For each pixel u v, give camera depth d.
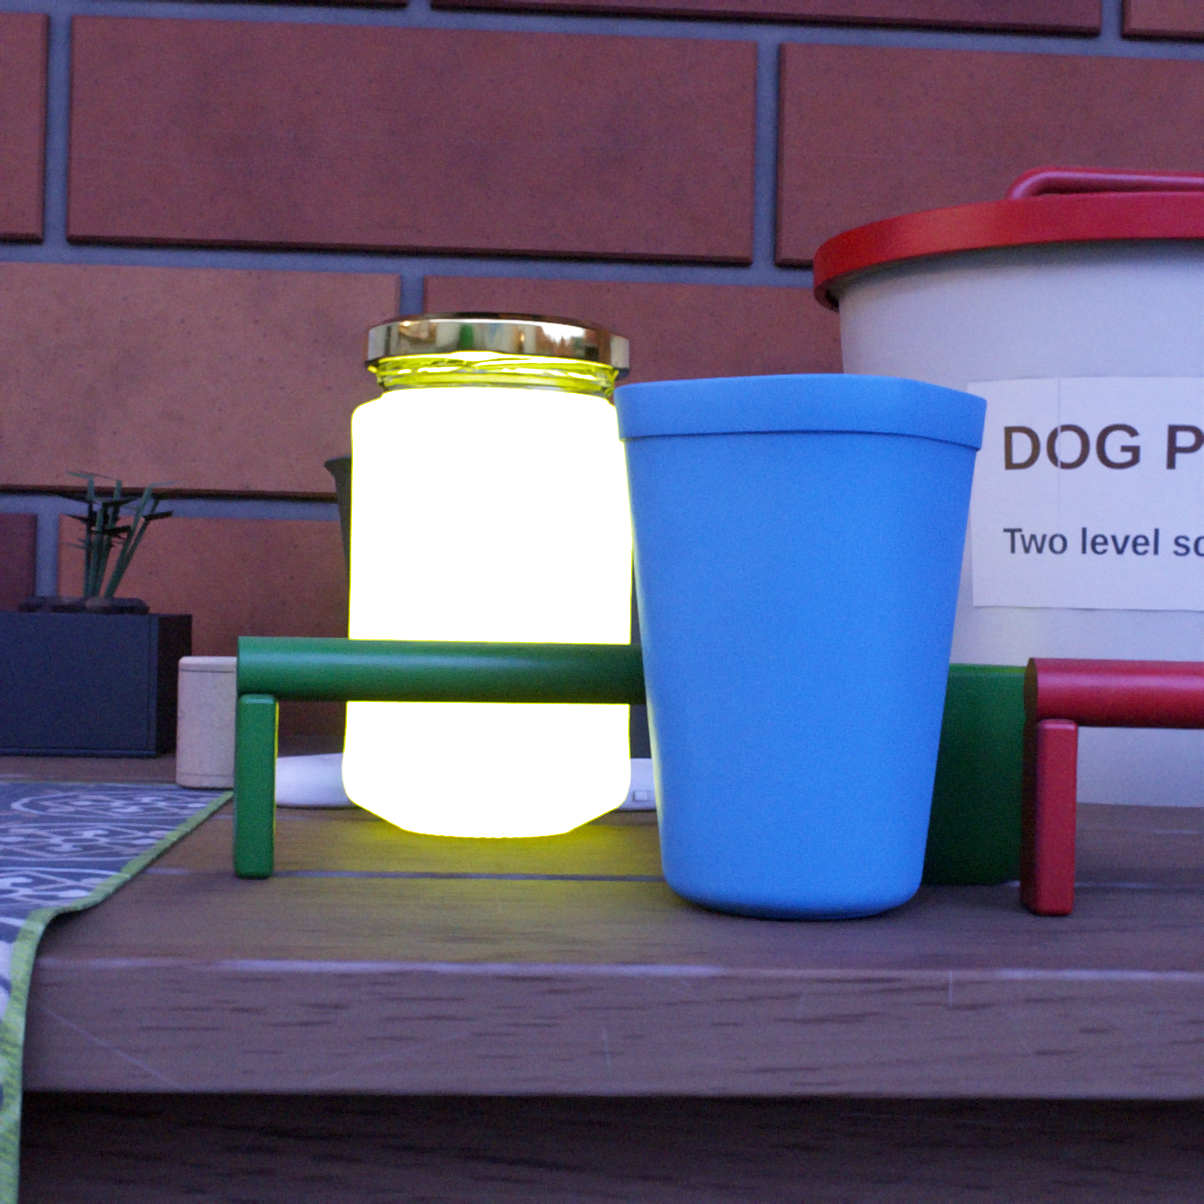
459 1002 0.310
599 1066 0.311
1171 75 0.831
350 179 0.810
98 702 0.671
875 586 0.348
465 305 0.813
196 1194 0.338
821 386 0.341
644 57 0.818
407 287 0.818
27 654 0.670
